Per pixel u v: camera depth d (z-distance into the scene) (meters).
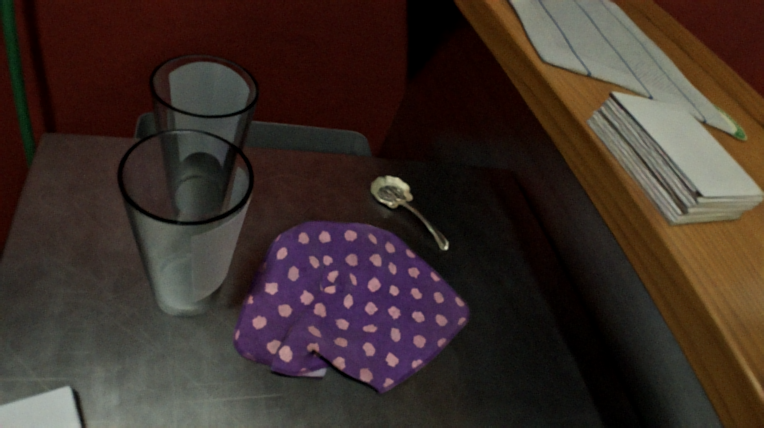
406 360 0.419
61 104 0.850
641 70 0.588
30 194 0.391
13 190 0.973
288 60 0.923
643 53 0.659
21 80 0.685
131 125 0.939
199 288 0.335
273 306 0.409
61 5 0.705
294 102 1.010
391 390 0.397
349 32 0.909
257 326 0.391
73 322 0.335
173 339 0.358
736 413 0.262
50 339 0.319
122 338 0.343
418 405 0.395
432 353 0.434
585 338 0.518
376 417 0.375
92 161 0.443
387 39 0.943
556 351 0.490
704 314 0.291
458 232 0.563
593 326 0.540
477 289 0.512
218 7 0.797
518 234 0.601
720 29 1.133
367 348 0.402
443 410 0.400
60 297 0.343
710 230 0.361
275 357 0.366
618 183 0.365
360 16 0.887
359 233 0.476
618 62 0.568
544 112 0.449
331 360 0.371
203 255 0.298
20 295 0.330
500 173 0.682
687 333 0.302
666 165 0.339
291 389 0.367
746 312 0.300
